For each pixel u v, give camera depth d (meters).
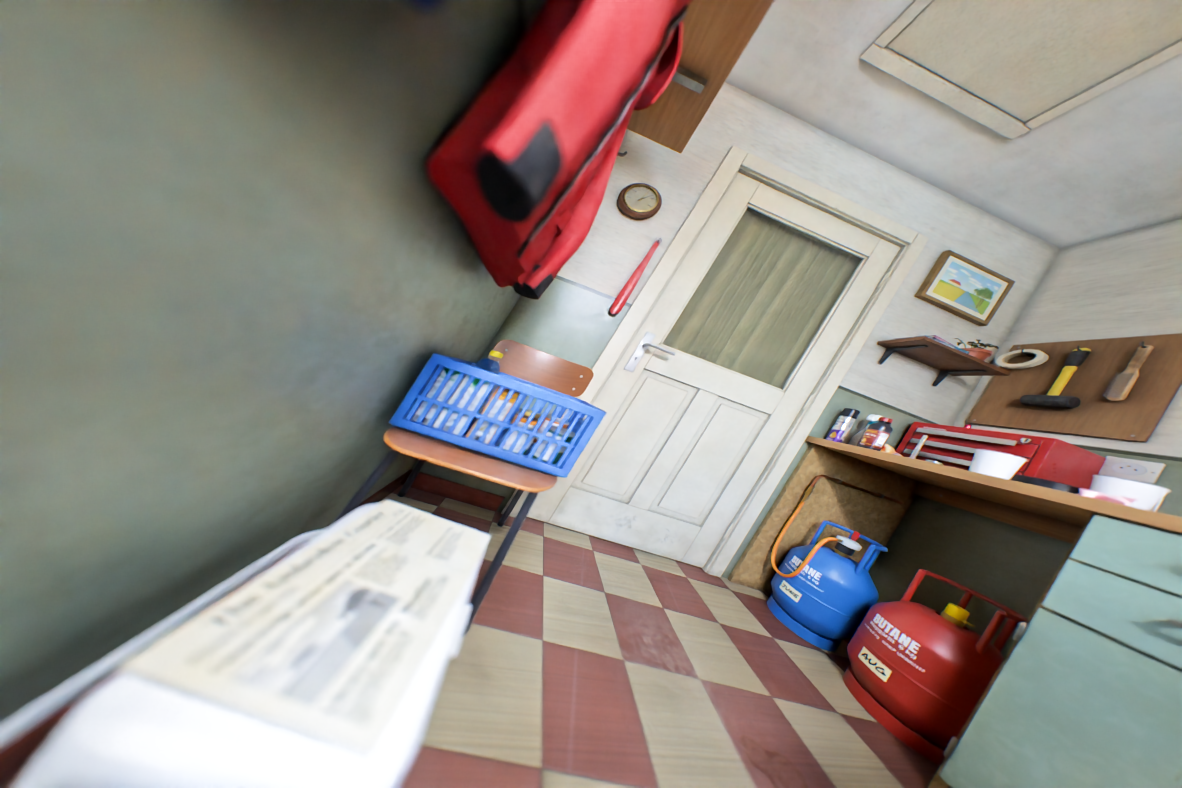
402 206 0.316
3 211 0.122
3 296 0.134
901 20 0.799
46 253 0.137
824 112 1.069
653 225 1.081
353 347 0.376
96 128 0.131
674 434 1.139
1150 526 0.520
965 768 0.534
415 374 0.602
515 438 0.611
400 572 0.352
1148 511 0.515
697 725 0.547
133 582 0.281
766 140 1.108
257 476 0.352
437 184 0.311
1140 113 0.822
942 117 0.972
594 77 0.254
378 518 0.434
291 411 0.341
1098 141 0.904
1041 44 0.764
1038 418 1.041
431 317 0.523
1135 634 0.473
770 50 0.955
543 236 0.488
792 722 0.624
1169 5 0.656
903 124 1.025
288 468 0.398
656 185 1.075
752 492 1.175
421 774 0.367
